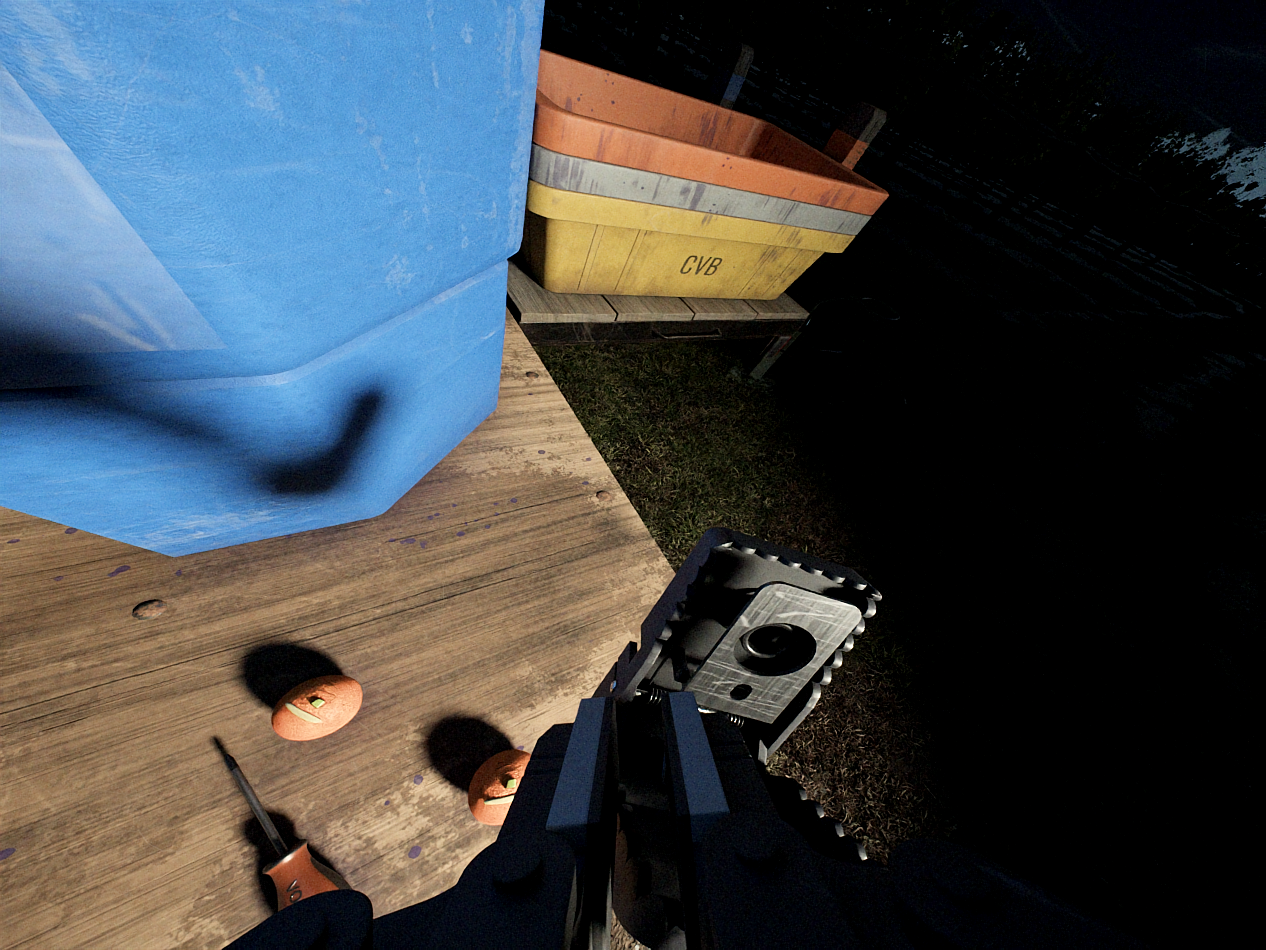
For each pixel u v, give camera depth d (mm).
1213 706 1239
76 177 95
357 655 286
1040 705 1061
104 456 177
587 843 51
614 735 81
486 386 379
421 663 293
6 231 99
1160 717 1147
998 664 1104
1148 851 900
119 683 244
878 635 1055
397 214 169
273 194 124
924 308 2821
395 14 126
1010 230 6860
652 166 493
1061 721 1049
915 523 1377
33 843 202
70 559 274
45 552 273
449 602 324
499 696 294
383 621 303
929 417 1873
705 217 587
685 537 1079
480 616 324
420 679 287
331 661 280
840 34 2722
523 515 390
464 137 179
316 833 229
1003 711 1019
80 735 228
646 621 128
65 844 204
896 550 1277
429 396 292
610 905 56
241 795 230
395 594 317
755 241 665
